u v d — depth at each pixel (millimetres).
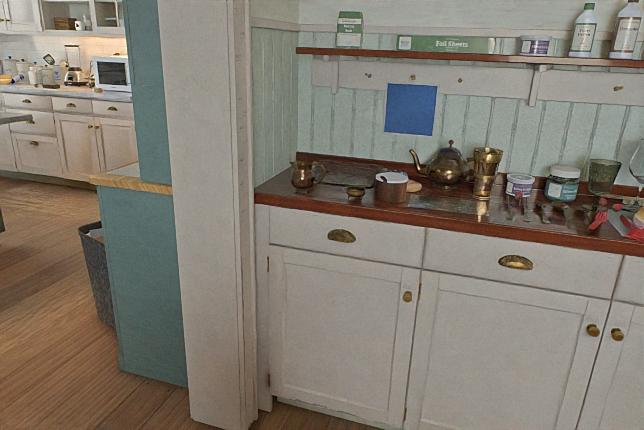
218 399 1709
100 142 4143
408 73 1653
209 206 1452
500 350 1446
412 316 1492
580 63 1340
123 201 1735
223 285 1534
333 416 1829
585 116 1546
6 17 4352
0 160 4583
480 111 1640
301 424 1785
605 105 1519
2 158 4566
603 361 1350
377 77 1690
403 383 1583
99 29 4095
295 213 1501
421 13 1597
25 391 1899
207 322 1606
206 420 1764
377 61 1675
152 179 1682
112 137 4087
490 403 1516
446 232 1370
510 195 1566
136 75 1566
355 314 1564
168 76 1351
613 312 1297
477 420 1552
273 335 1687
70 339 2236
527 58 1377
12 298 2565
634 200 1507
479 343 1460
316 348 1658
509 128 1629
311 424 1786
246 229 1500
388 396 1627
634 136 1522
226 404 1705
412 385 1575
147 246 1769
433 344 1511
